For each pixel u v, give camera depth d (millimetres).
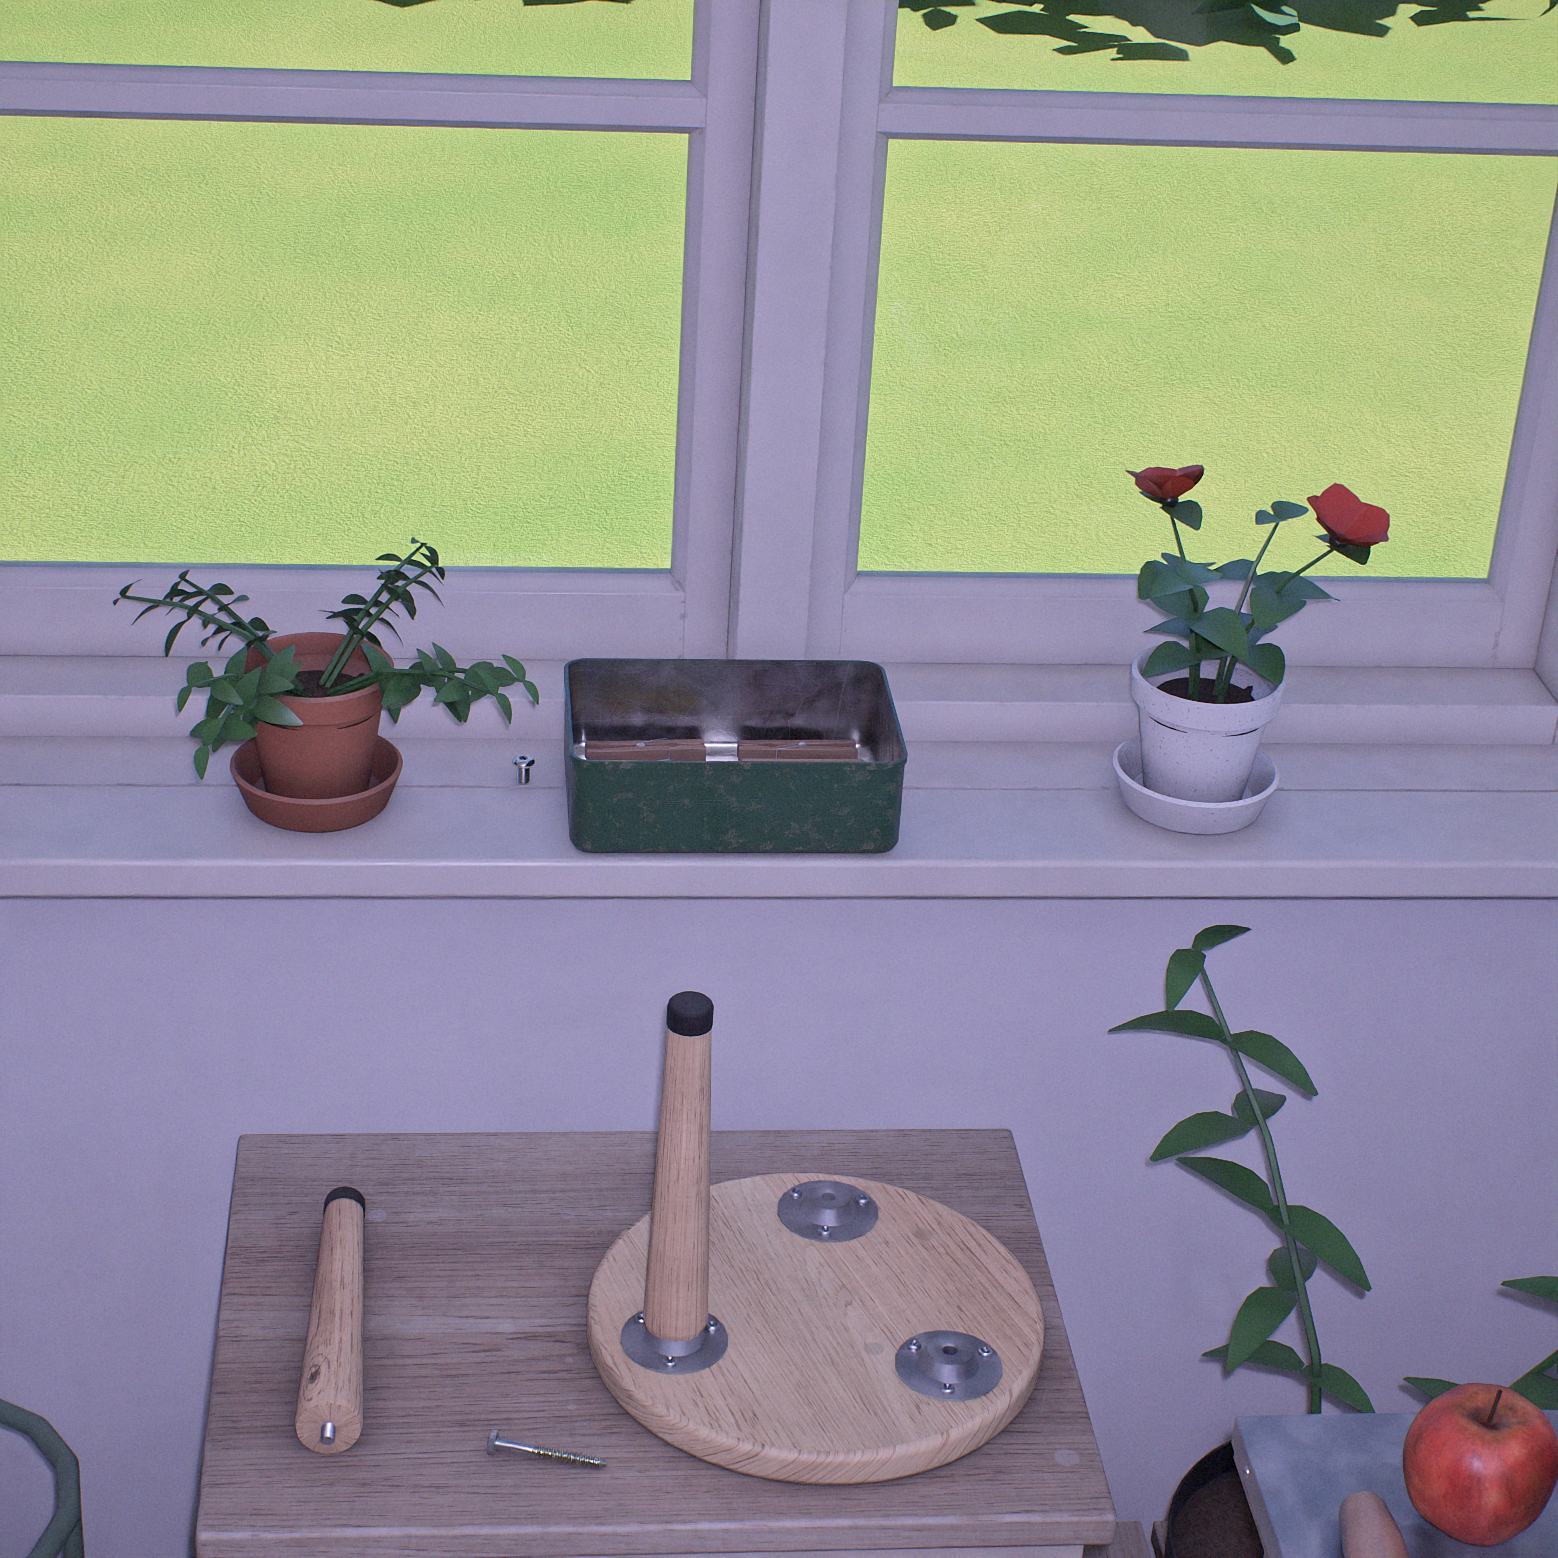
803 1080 1936
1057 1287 2033
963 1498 1633
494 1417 1670
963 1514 1622
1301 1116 1984
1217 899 1899
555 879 1746
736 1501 1621
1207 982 1792
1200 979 1927
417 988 1878
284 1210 1824
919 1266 1773
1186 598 1749
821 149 1712
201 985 1863
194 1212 1942
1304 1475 1468
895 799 1750
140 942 1845
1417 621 1948
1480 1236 2044
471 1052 1904
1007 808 1825
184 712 1842
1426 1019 1957
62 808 1764
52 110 1718
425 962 1870
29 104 1714
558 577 1888
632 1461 1645
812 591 1900
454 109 1737
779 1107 1944
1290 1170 2004
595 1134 1910
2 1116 1895
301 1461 1631
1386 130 1792
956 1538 1625
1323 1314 2064
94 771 1805
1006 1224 1850
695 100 1747
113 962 1850
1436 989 1946
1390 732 1923
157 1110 1903
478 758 1845
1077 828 1808
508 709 1679
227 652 1884
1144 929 1905
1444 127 1794
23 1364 1987
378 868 1733
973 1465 1656
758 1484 1634
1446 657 1962
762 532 1819
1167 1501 2131
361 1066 1901
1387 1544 1384
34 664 1864
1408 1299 2064
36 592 1854
